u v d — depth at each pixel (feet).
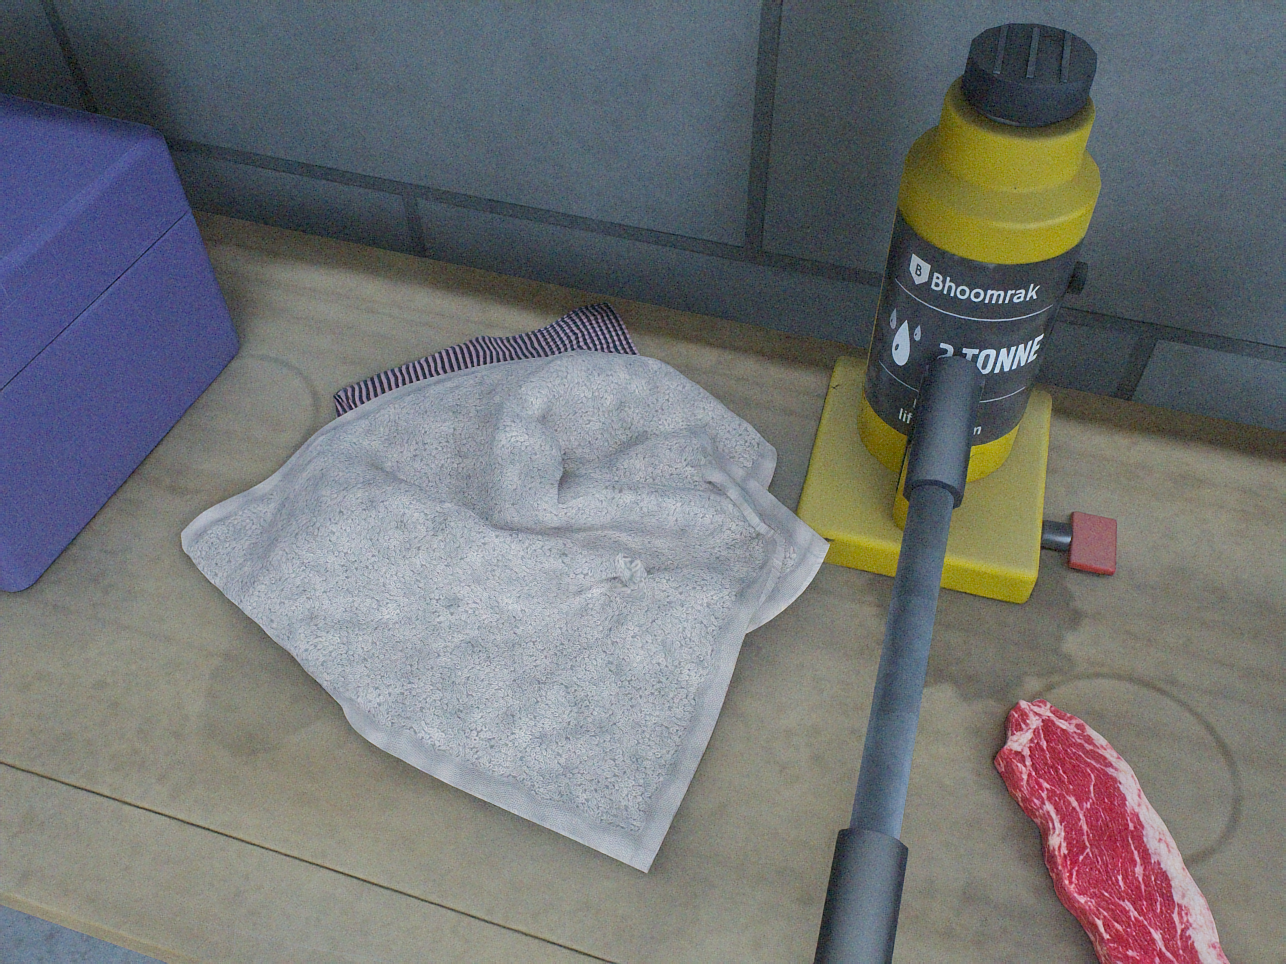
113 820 1.329
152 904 1.265
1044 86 1.164
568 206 2.043
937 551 1.244
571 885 1.272
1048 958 1.217
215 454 1.702
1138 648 1.465
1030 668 1.447
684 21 1.720
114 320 1.556
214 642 1.486
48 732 1.405
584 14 1.763
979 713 1.406
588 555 1.434
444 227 2.173
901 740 1.129
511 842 1.305
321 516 1.494
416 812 1.330
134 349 1.607
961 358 1.370
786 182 1.866
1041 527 1.518
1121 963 1.177
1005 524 1.509
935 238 1.291
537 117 1.926
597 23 1.767
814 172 1.836
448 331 1.875
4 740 1.399
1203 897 1.220
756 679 1.440
